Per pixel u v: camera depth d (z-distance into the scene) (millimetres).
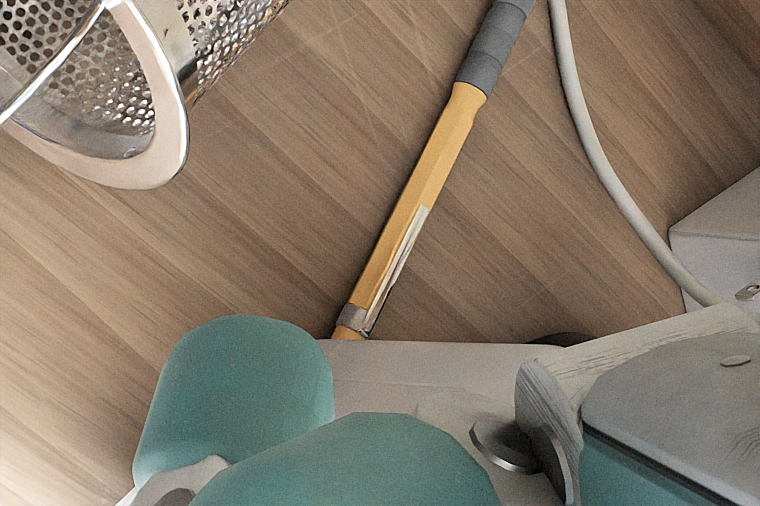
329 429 113
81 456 340
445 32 397
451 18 397
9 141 323
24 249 327
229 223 360
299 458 106
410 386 304
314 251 376
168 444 164
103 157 295
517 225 418
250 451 163
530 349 289
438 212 400
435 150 388
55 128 305
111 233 340
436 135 390
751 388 97
